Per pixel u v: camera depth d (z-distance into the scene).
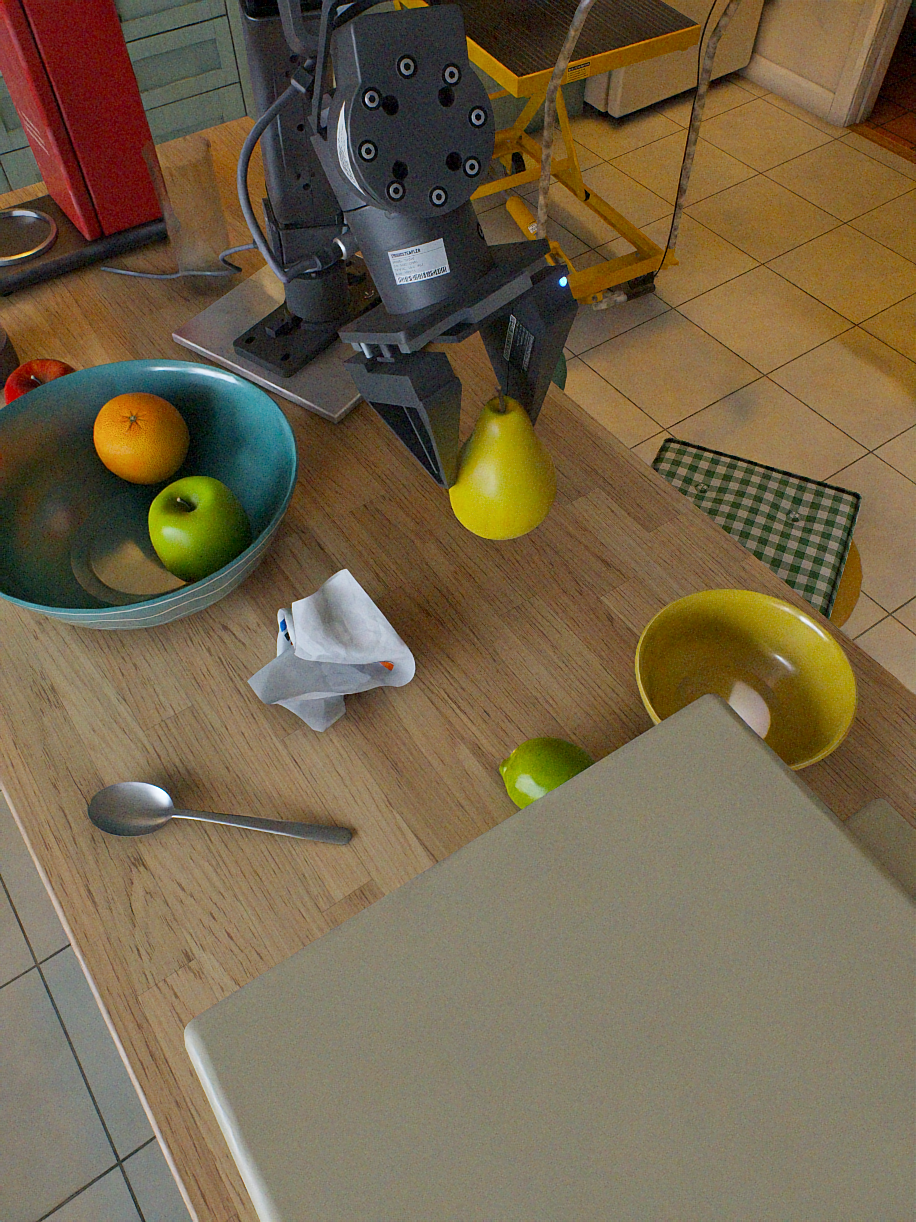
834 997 0.186
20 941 1.503
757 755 0.217
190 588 0.651
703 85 1.996
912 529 1.999
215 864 0.633
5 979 1.469
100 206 0.998
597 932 0.194
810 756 0.619
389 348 0.483
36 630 0.748
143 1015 0.577
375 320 0.490
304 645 0.676
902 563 1.945
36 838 0.645
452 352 0.947
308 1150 0.171
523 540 0.800
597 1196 0.167
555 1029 0.183
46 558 0.763
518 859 0.203
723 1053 0.180
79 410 0.798
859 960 0.190
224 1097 0.177
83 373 0.787
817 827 0.207
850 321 2.413
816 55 2.945
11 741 0.689
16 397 0.816
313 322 0.932
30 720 0.700
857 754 0.679
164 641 0.741
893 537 1.987
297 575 0.779
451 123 0.370
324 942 0.193
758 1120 0.174
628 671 0.721
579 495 0.830
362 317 0.508
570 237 2.645
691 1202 0.166
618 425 2.195
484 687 0.714
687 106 3.068
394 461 0.857
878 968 0.189
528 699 0.707
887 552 1.963
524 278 0.478
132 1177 1.313
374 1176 0.169
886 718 0.696
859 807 0.655
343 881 0.625
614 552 0.791
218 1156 0.533
